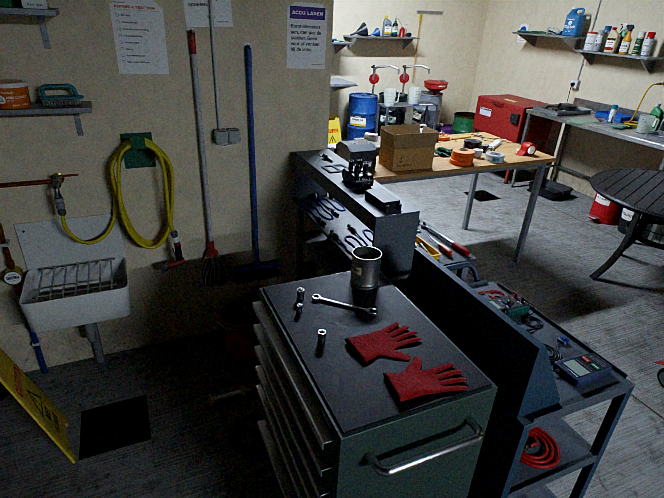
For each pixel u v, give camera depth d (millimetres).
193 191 2440
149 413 2303
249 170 2512
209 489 1962
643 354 2879
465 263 1995
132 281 2528
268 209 2663
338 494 1154
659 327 3138
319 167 2281
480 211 4814
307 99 2465
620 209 4560
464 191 5327
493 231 4389
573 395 1429
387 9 5779
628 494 2034
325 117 2551
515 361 1306
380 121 6129
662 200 3231
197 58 2165
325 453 1176
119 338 2651
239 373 2573
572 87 5287
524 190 5443
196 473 2025
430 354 1324
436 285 1603
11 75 1920
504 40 6151
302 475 1332
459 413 1212
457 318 1522
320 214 2434
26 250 2232
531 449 1645
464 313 1484
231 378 2537
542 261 3898
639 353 2886
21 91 1856
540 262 3881
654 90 4554
